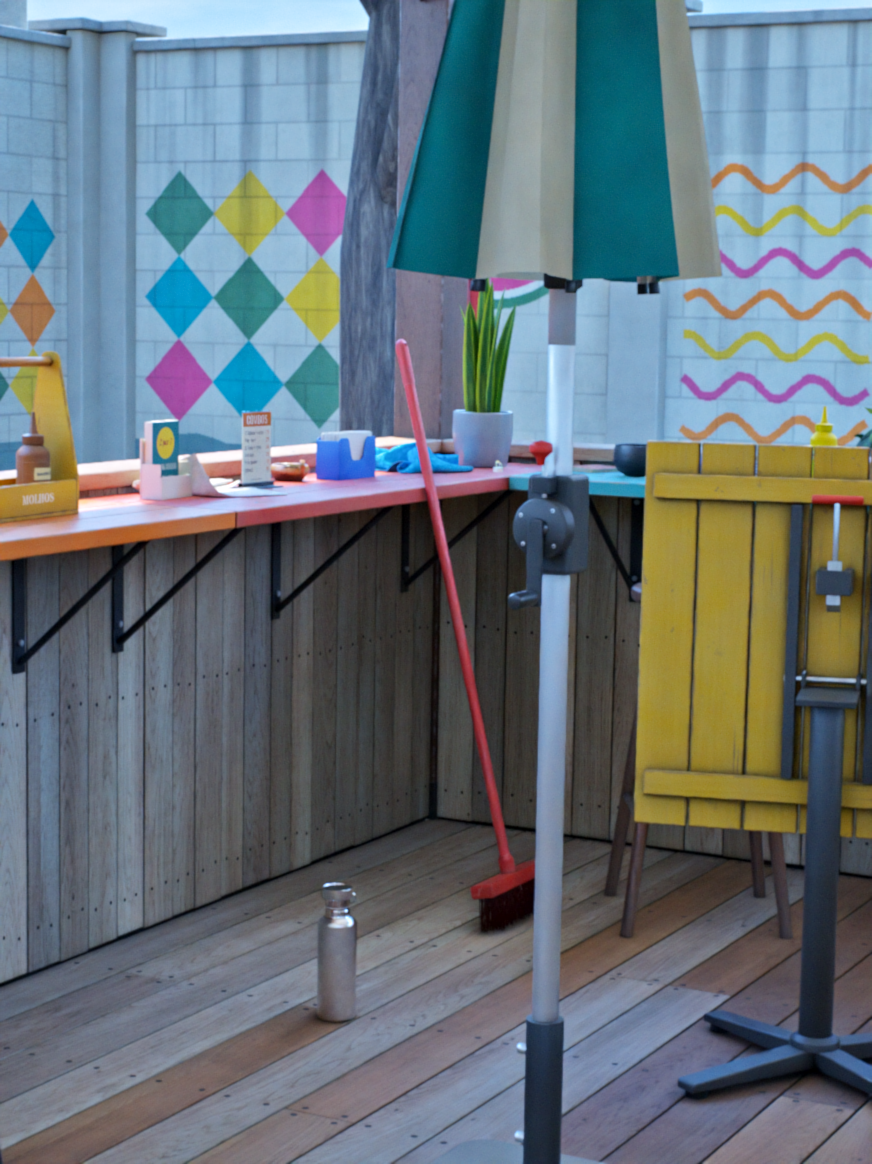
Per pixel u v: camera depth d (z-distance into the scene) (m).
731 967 4.760
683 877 5.497
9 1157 3.643
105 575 4.364
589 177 2.961
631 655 5.749
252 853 5.307
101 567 4.715
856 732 4.117
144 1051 4.165
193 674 5.039
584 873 5.521
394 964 4.738
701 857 5.699
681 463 4.149
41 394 4.293
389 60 10.195
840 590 4.027
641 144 2.948
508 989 4.579
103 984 4.565
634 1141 3.762
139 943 4.857
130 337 13.004
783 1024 4.388
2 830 4.495
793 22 11.011
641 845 4.965
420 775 6.001
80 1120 3.811
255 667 5.259
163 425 4.644
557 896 3.196
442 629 6.000
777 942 4.953
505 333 5.661
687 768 4.193
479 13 3.004
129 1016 4.365
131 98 12.845
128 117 12.834
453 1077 4.056
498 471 5.512
